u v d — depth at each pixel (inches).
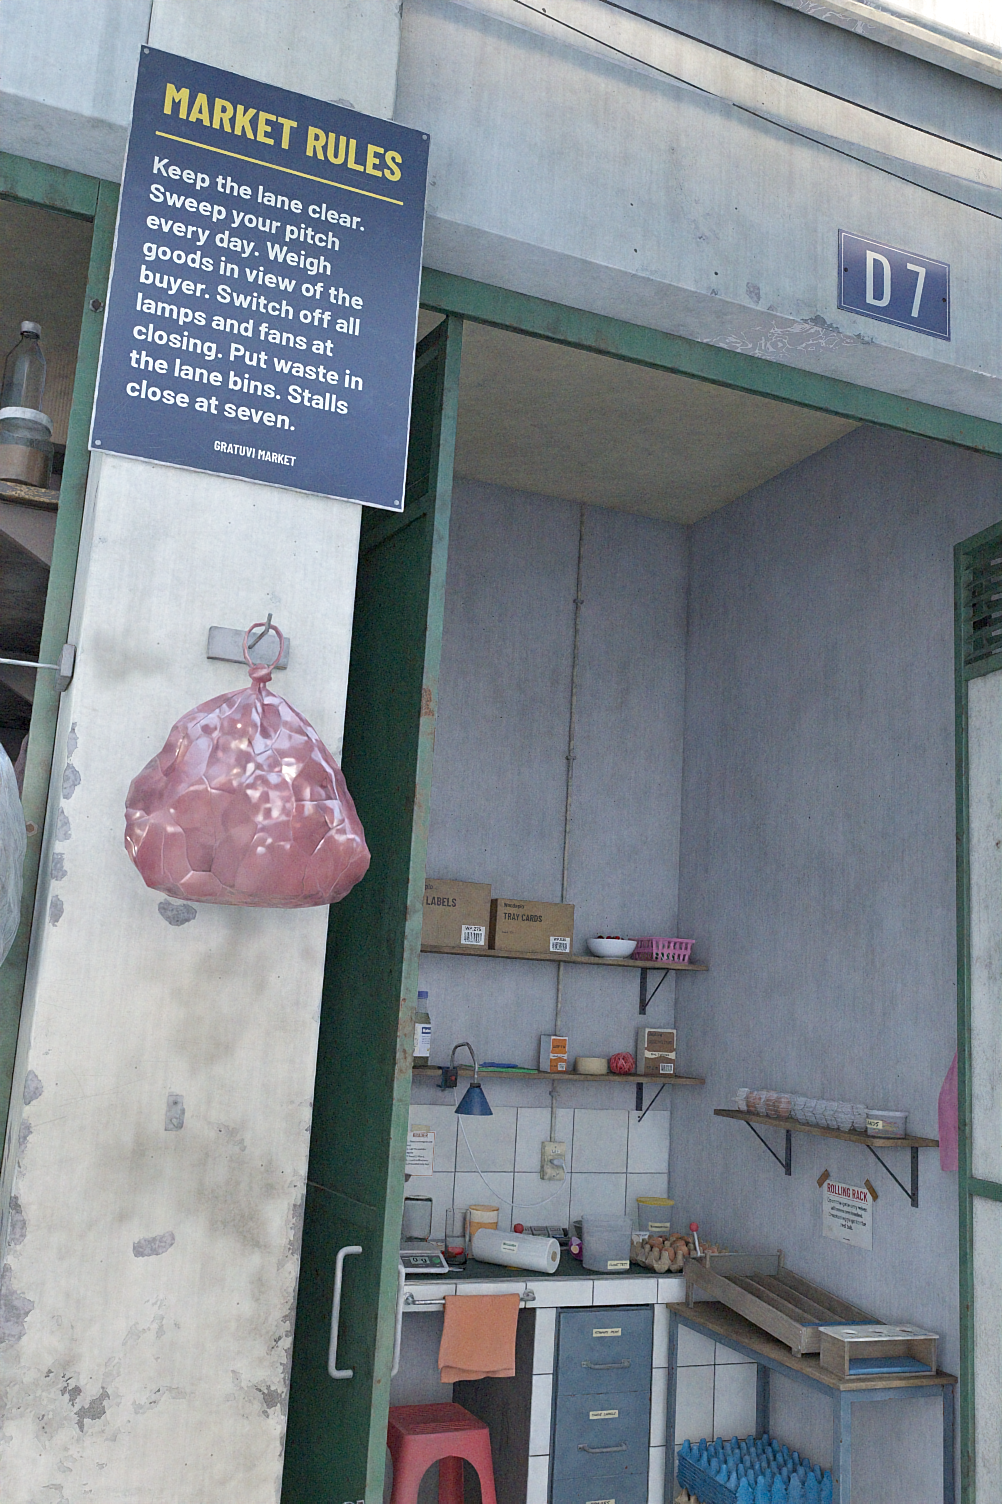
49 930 59.68
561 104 82.25
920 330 90.70
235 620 65.14
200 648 64.25
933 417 97.52
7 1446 55.82
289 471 67.16
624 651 181.78
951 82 95.77
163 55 68.03
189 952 61.83
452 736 170.03
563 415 155.88
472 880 168.02
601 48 84.12
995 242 94.97
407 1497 133.33
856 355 91.16
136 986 60.68
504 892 169.45
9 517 75.90
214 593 64.94
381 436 69.43
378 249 71.06
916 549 141.65
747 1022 159.88
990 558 115.15
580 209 81.58
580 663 178.85
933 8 87.23
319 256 69.66
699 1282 140.72
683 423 156.11
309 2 72.07
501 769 171.95
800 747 156.89
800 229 88.13
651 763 180.68
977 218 94.64
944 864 131.47
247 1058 62.09
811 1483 131.37
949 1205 124.95
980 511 133.11
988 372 92.76
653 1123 172.19
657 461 167.45
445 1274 139.36
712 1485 132.11
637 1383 141.74
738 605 174.01
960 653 117.76
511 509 178.45
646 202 83.60
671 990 176.48
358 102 72.27
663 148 84.78
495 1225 155.95
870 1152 136.26
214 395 66.25
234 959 62.57
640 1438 140.91
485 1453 137.89
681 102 85.93
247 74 69.97
